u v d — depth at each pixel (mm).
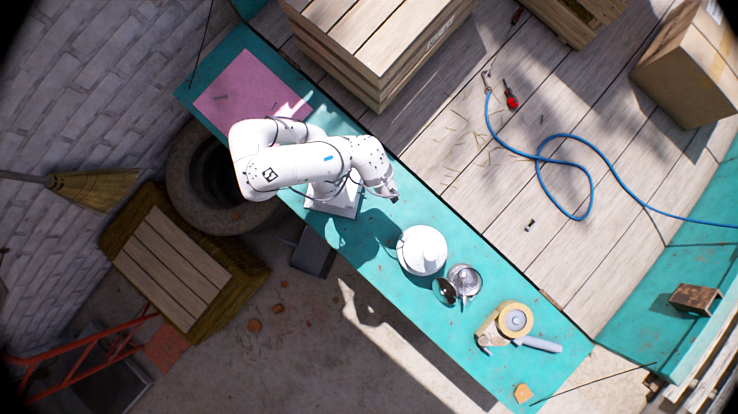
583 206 1137
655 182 1139
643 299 1046
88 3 814
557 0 1031
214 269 1544
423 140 1151
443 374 1897
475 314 1124
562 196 1138
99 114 1134
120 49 1018
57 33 796
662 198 1137
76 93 991
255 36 1173
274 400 1895
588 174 1132
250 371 1904
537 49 1163
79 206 1360
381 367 1901
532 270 1128
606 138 1147
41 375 1831
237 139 695
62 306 1746
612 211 1135
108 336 1796
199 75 1168
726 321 1653
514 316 1077
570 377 1891
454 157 1147
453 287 1053
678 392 1634
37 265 1352
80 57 919
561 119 1152
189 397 1898
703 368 1696
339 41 849
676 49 918
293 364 1904
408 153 1149
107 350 1722
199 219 1465
